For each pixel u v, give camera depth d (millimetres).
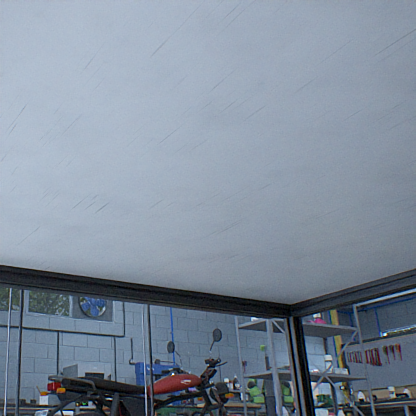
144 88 595
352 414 7566
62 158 736
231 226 966
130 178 792
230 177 792
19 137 686
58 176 784
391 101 622
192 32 516
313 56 549
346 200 869
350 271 1219
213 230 983
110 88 595
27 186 813
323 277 1260
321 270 1210
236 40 527
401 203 882
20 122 655
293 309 1489
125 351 8481
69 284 1207
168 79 581
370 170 776
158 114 642
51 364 7867
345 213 917
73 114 640
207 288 1337
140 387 4180
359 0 481
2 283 1161
